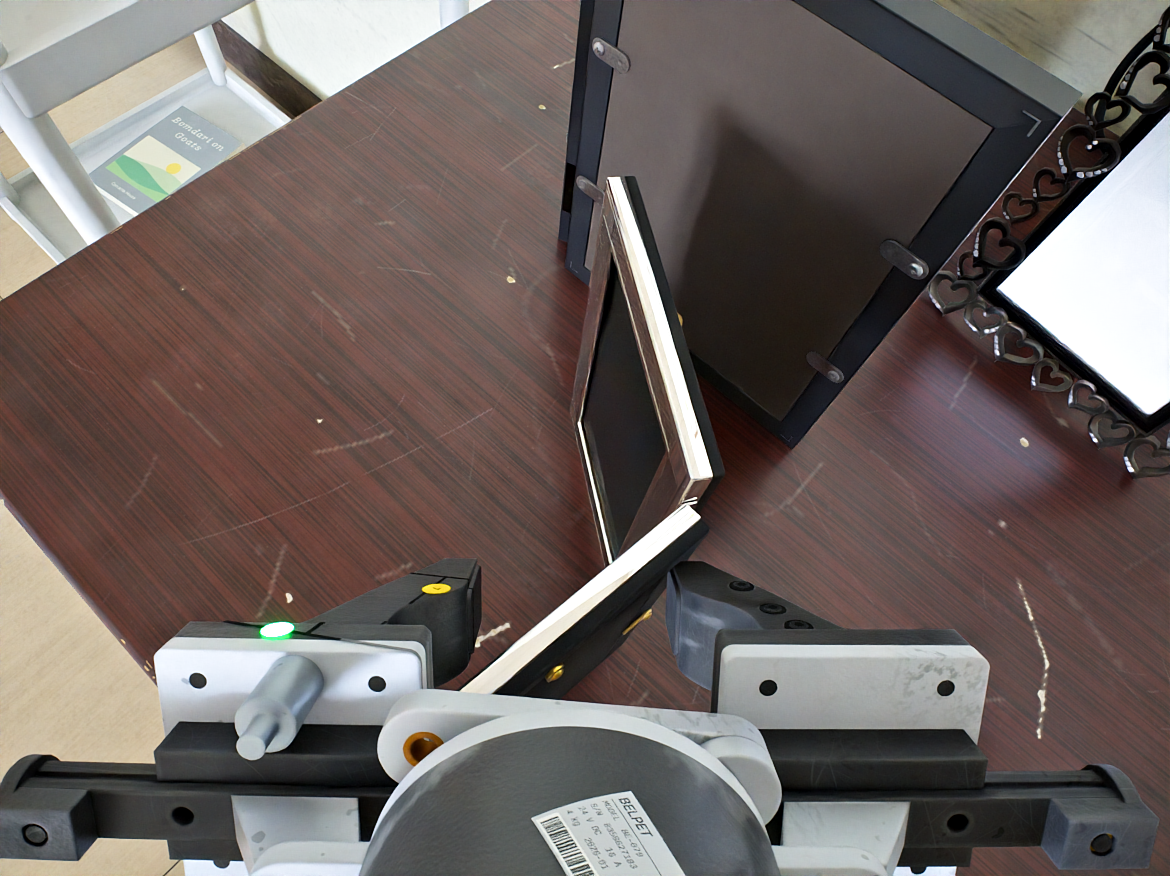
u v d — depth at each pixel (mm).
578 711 97
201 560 324
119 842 912
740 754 100
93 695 978
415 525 339
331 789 116
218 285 382
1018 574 355
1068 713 329
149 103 1217
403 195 417
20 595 1022
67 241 1119
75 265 380
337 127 434
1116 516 373
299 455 348
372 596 168
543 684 193
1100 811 112
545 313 392
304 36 1206
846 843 107
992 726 324
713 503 356
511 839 76
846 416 383
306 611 319
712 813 86
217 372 362
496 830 77
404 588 174
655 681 320
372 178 420
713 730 104
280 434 351
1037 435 388
